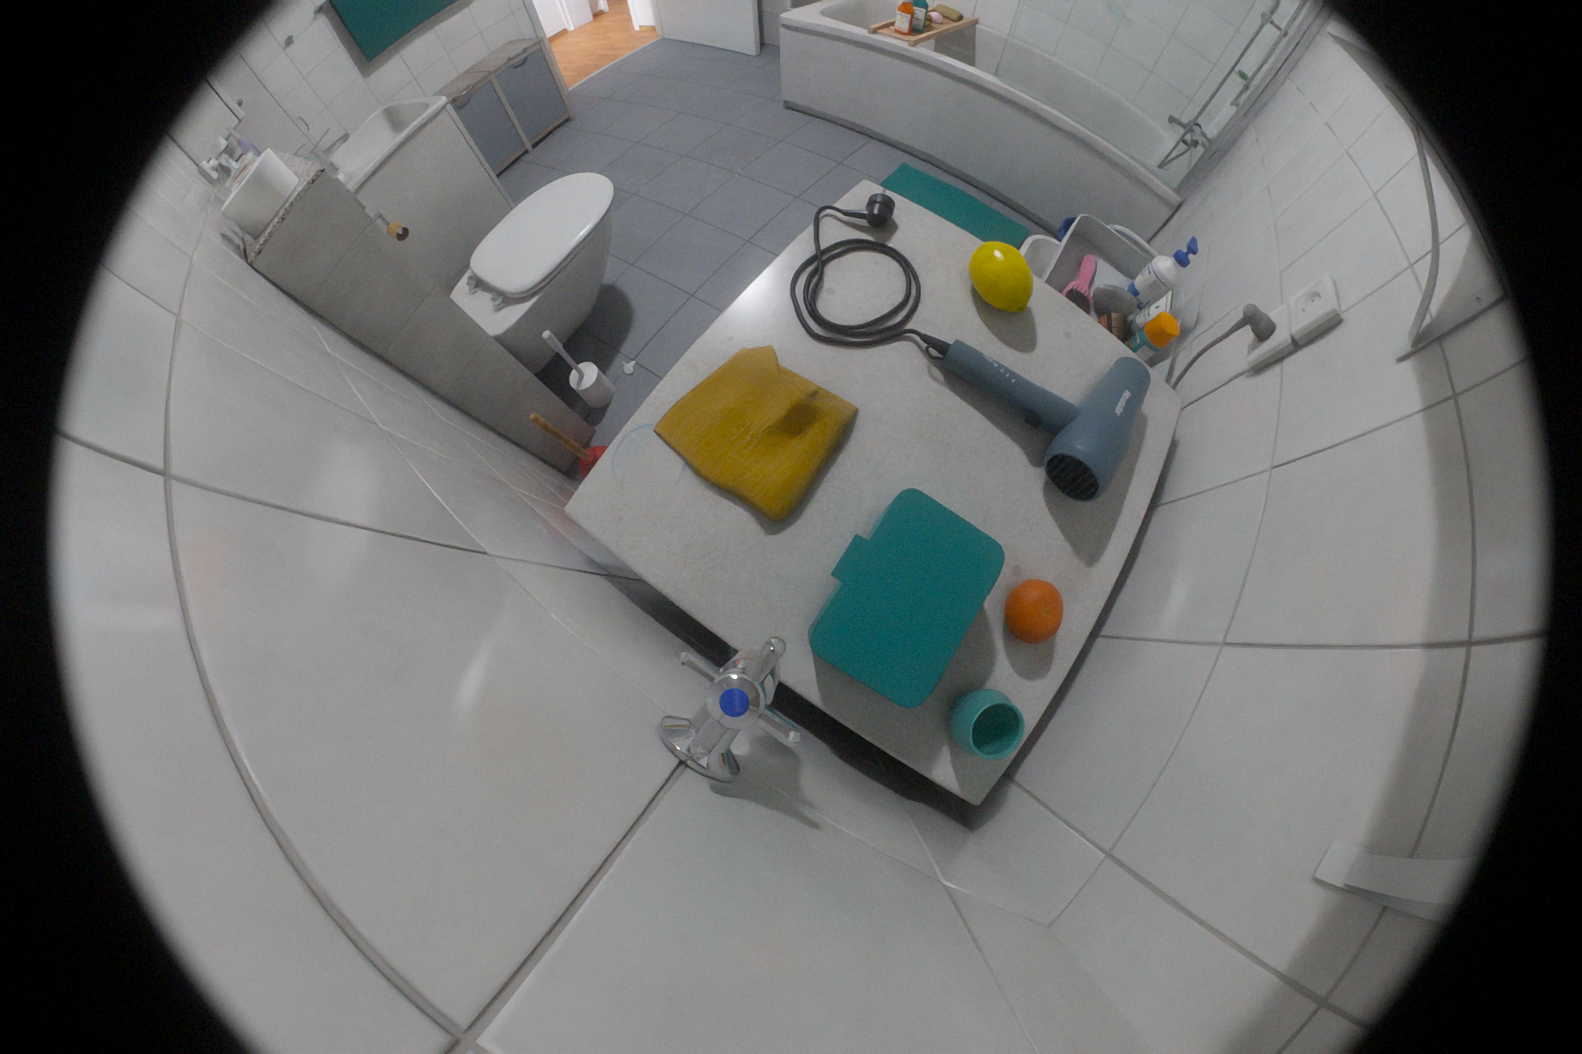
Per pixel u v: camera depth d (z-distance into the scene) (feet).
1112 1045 0.326
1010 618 1.390
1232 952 0.346
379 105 2.639
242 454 0.341
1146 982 0.465
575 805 0.455
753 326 1.634
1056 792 1.265
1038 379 1.616
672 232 4.847
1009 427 1.586
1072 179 3.883
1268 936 0.298
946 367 1.581
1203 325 1.909
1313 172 0.788
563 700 0.669
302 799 0.169
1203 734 0.844
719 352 1.619
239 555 0.255
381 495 0.720
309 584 0.356
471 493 1.284
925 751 1.435
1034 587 1.363
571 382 4.080
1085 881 0.876
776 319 1.639
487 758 0.412
